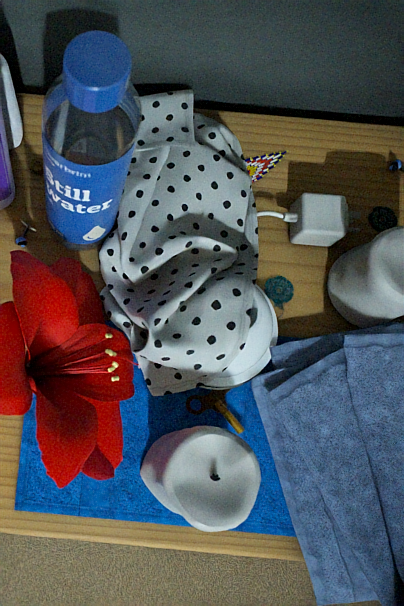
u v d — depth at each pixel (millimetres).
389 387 423
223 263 432
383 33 426
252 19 425
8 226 486
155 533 429
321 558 412
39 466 436
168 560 1132
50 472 341
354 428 424
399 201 494
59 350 420
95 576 1124
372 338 427
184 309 418
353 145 507
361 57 454
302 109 529
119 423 438
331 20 418
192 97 492
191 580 1124
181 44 458
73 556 1133
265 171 500
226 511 360
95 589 1119
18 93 516
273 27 431
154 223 454
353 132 510
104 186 355
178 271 453
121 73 275
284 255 482
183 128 481
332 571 410
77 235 439
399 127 511
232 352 406
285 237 486
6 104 434
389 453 410
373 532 407
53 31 457
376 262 403
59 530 429
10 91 423
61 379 417
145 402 448
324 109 526
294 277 477
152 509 429
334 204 459
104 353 427
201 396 445
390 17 410
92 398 408
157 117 486
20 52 487
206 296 410
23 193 493
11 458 441
